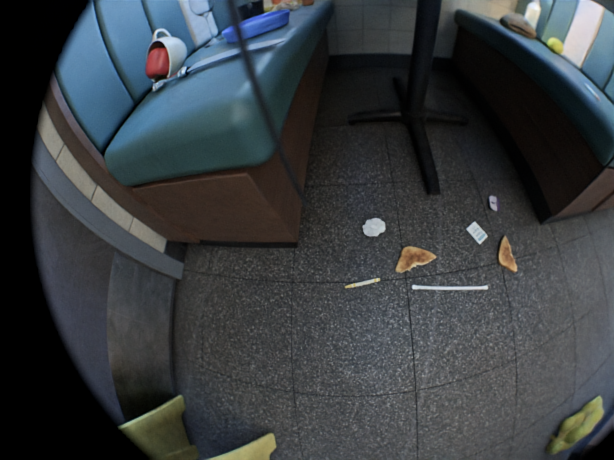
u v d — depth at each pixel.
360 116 0.796
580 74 0.396
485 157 0.744
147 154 0.174
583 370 0.243
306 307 0.469
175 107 0.177
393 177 0.686
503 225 0.584
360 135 0.797
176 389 0.251
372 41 1.011
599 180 0.309
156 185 0.241
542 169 0.526
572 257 0.497
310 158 0.734
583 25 0.298
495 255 0.533
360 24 0.915
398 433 0.277
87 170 0.134
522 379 0.314
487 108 0.859
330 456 0.227
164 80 0.227
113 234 0.226
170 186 0.247
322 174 0.694
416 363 0.390
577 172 0.373
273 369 0.371
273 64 0.226
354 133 0.804
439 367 0.379
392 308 0.470
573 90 0.302
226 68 0.222
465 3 0.756
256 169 0.274
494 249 0.543
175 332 0.371
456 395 0.328
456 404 0.312
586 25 0.282
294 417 0.297
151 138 0.164
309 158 0.734
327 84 1.038
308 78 0.580
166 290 0.400
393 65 1.147
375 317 0.459
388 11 0.849
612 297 0.358
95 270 0.144
